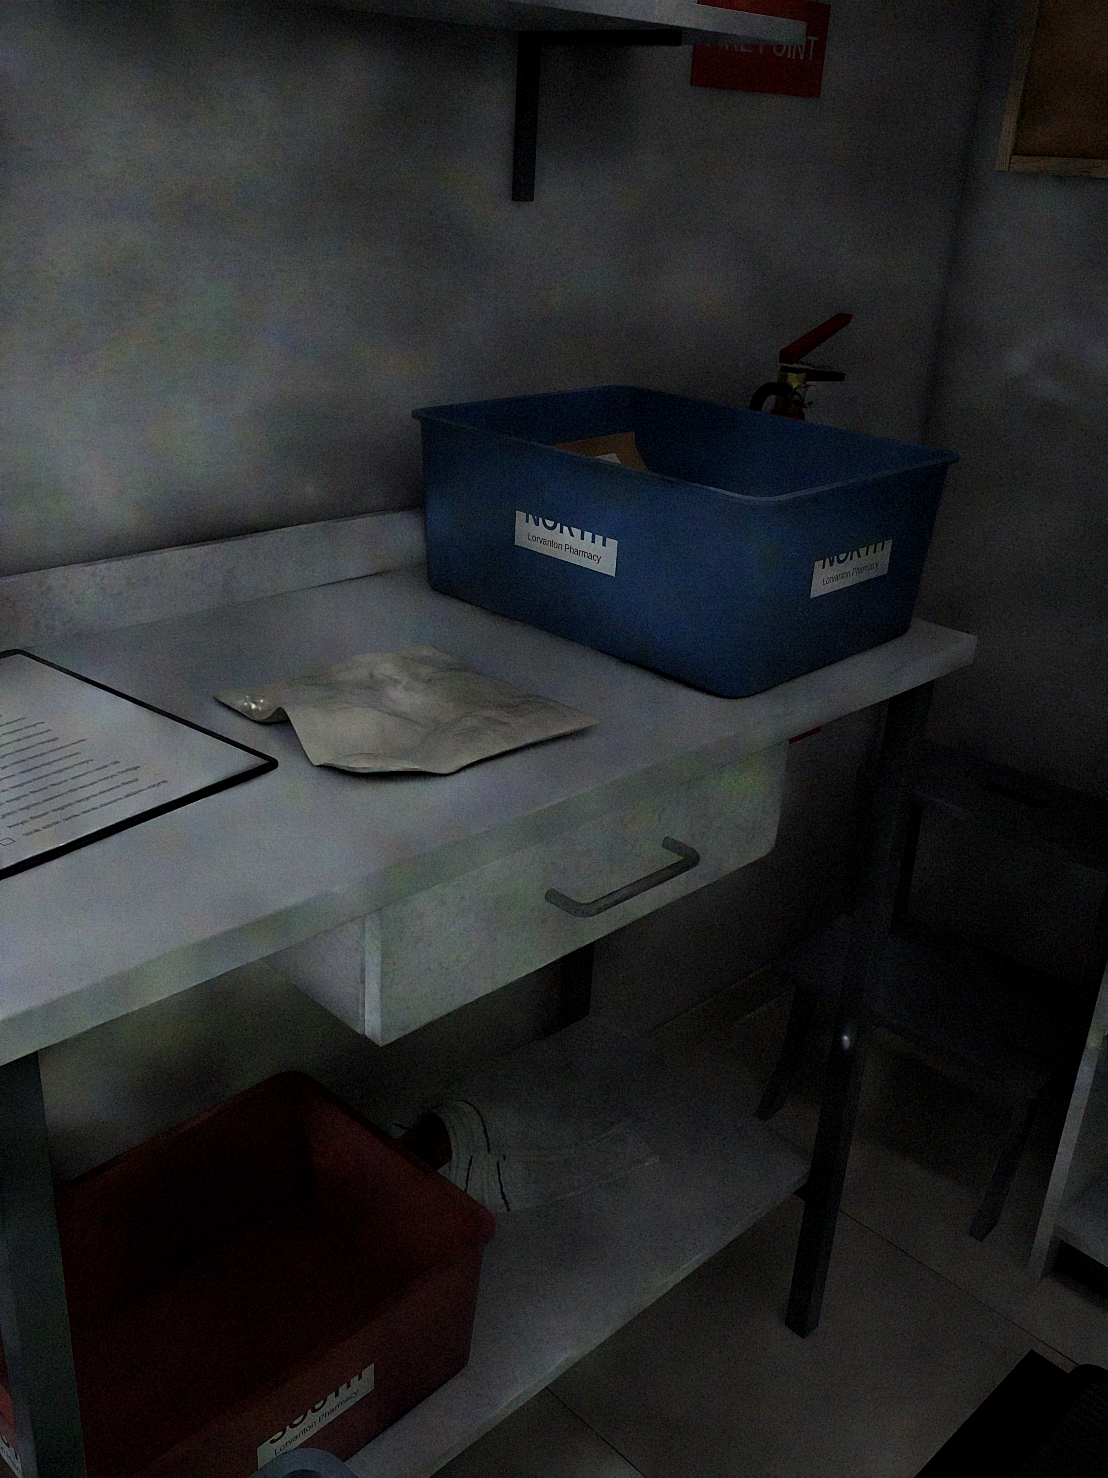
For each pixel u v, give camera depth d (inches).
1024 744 81.89
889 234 72.40
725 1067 83.72
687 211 61.00
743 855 45.56
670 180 59.62
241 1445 42.03
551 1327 52.90
